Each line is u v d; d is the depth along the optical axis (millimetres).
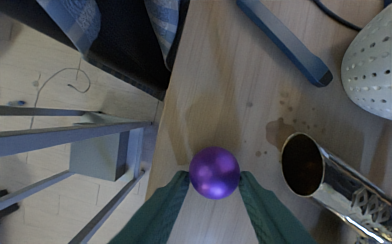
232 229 128
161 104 838
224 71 117
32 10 55
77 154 595
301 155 119
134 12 124
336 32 117
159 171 122
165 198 66
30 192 467
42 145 206
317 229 131
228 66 117
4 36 776
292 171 122
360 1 116
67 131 252
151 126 845
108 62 113
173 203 68
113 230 889
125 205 878
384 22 78
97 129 343
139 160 724
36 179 850
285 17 115
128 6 114
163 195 69
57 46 793
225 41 116
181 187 84
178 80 117
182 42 115
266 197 62
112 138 594
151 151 856
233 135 122
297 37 117
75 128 275
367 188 78
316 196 82
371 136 126
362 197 76
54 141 227
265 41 116
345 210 80
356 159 127
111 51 108
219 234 128
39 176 849
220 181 80
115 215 881
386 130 126
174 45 227
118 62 121
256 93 119
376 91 88
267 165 124
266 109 121
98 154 597
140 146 715
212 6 113
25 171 844
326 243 133
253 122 121
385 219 75
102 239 893
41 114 471
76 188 861
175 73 117
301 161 121
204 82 118
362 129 125
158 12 117
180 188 83
